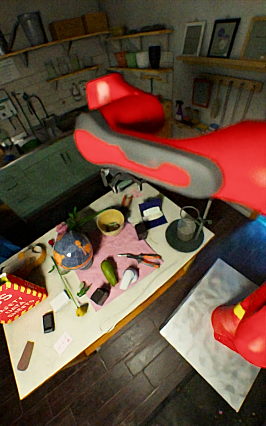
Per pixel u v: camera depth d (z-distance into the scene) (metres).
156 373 1.156
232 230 1.865
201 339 0.621
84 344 0.670
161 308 1.467
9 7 1.356
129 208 1.135
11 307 0.682
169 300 1.503
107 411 1.035
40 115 2.160
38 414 1.046
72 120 2.379
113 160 0.246
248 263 1.602
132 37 1.592
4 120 1.917
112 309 0.756
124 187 1.255
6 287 0.591
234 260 1.646
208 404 0.993
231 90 1.295
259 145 0.148
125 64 1.937
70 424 1.001
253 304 0.401
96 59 2.145
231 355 0.570
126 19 1.620
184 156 0.172
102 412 1.033
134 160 0.217
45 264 0.944
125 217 1.093
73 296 0.813
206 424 0.928
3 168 1.732
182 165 0.177
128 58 1.749
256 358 0.315
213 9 1.030
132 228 1.034
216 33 1.099
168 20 1.313
